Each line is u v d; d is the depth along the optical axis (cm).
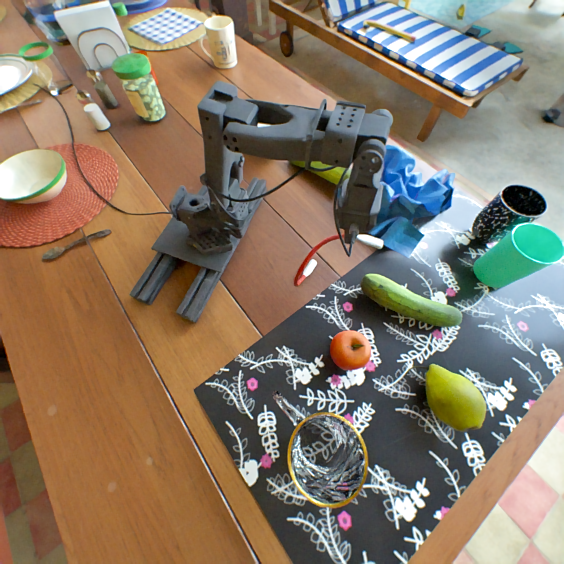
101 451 36.7
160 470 35.6
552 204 149.8
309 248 50.7
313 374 40.4
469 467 34.9
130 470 35.6
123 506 34.0
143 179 59.8
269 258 49.9
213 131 25.8
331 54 226.3
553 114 176.5
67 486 35.0
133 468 35.7
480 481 34.4
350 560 31.2
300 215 54.3
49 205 56.4
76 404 39.4
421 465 35.1
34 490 96.5
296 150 24.2
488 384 39.3
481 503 33.4
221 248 45.2
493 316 43.9
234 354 42.2
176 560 31.6
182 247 47.0
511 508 91.5
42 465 36.1
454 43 162.8
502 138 175.0
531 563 85.3
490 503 33.4
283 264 49.3
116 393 40.0
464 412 32.8
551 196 152.4
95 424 38.2
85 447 36.9
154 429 37.7
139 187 58.7
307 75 212.8
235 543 32.2
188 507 33.8
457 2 264.5
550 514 90.6
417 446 36.1
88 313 45.7
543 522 89.8
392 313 44.5
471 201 54.8
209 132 26.1
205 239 45.8
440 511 33.0
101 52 77.6
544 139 173.8
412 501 33.5
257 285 47.5
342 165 24.4
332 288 46.7
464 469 34.8
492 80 147.0
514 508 91.5
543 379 39.5
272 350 42.2
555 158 165.9
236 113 25.2
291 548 31.8
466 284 46.6
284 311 45.2
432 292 46.0
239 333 43.7
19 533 91.2
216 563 31.4
